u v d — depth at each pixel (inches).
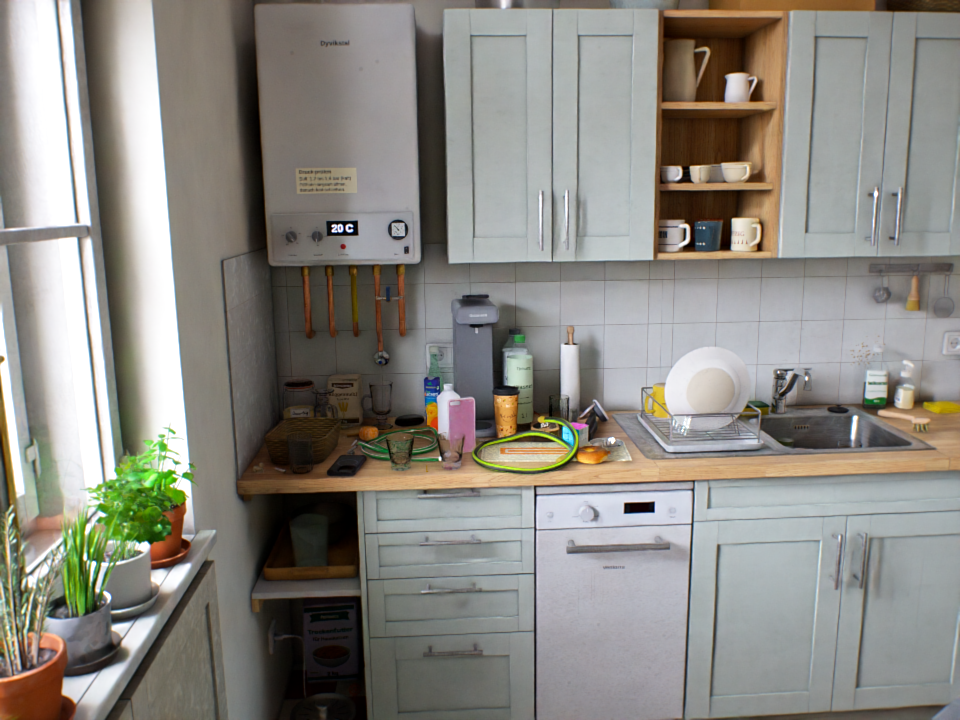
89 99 63.75
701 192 106.73
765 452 92.56
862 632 95.60
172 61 67.64
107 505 59.20
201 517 73.07
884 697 97.11
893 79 92.68
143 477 64.88
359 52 89.33
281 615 107.89
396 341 108.25
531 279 107.74
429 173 104.72
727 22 93.96
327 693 102.34
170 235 66.36
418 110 101.28
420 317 107.83
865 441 105.87
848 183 94.96
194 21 74.17
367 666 92.32
